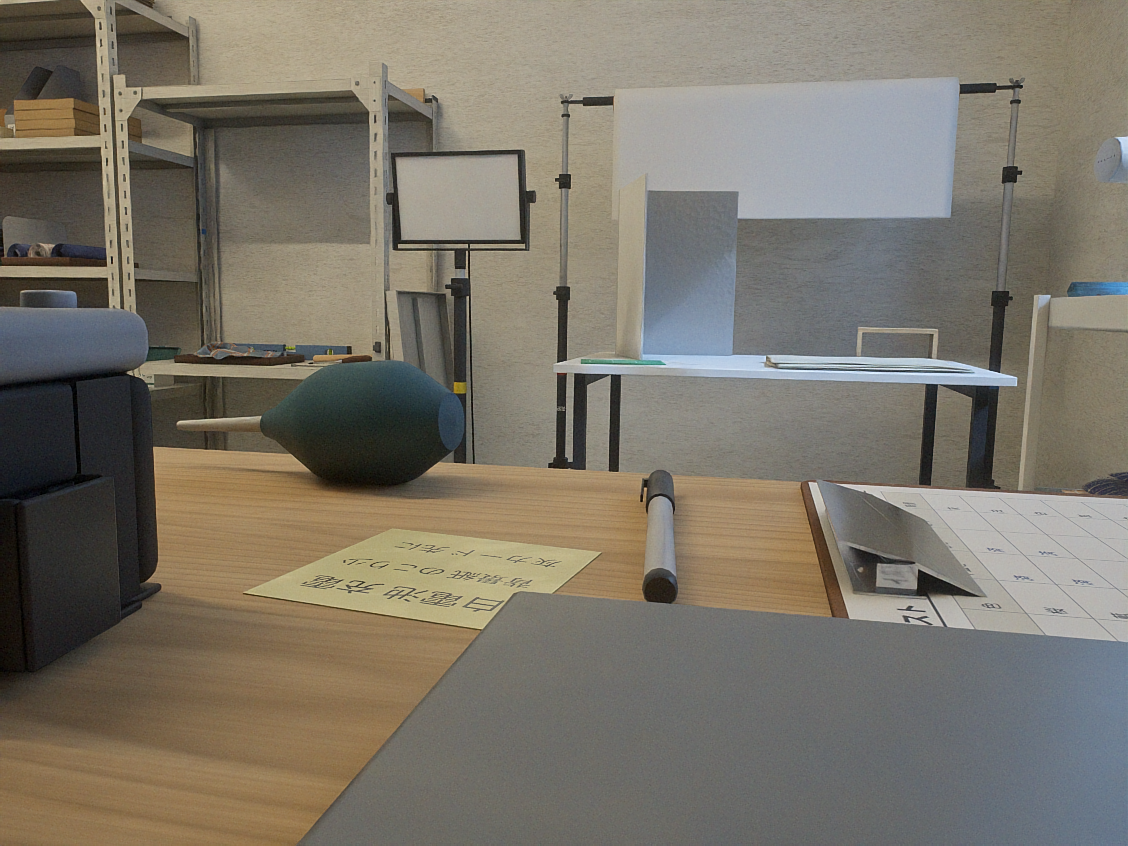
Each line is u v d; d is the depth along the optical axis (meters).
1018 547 0.279
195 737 0.155
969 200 2.652
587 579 0.250
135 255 3.276
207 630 0.206
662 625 0.150
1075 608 0.221
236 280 3.200
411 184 1.980
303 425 0.364
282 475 0.395
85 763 0.146
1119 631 0.206
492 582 0.245
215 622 0.212
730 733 0.112
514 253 2.969
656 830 0.091
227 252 3.194
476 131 2.945
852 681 0.129
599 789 0.099
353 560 0.264
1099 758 0.107
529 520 0.318
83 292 3.342
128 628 0.207
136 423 0.220
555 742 0.109
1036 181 2.607
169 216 3.226
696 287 2.302
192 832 0.127
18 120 2.815
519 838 0.089
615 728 0.113
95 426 0.203
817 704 0.121
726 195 2.269
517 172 1.922
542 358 2.993
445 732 0.111
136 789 0.138
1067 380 2.428
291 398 0.376
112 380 0.208
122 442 0.213
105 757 0.148
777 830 0.091
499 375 3.033
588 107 2.857
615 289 2.912
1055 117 2.576
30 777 0.141
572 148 2.885
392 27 2.962
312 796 0.137
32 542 0.169
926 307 2.715
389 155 3.020
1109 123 2.208
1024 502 0.346
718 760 0.106
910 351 2.740
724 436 2.895
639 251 2.043
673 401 2.917
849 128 2.339
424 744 0.108
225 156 3.149
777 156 2.387
